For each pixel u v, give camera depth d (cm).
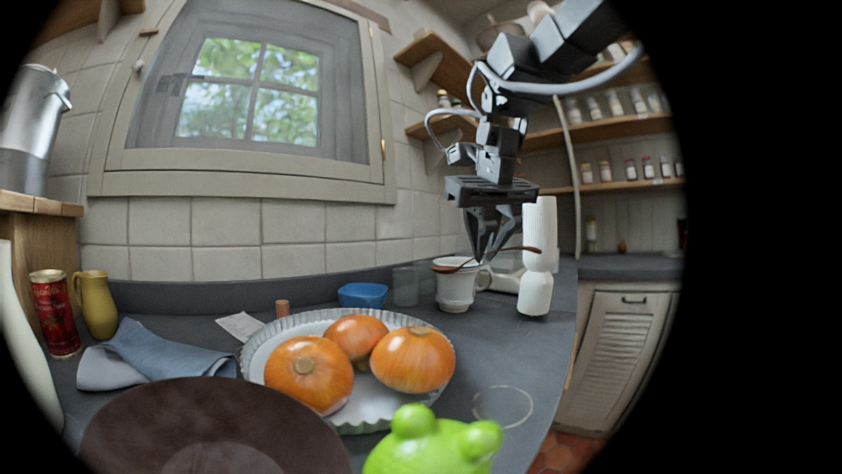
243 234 43.0
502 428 8.5
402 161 65.3
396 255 62.7
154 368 13.4
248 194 42.1
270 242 45.7
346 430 12.3
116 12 16.8
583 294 41.8
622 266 26.8
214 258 39.8
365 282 54.5
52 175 17.6
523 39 8.4
